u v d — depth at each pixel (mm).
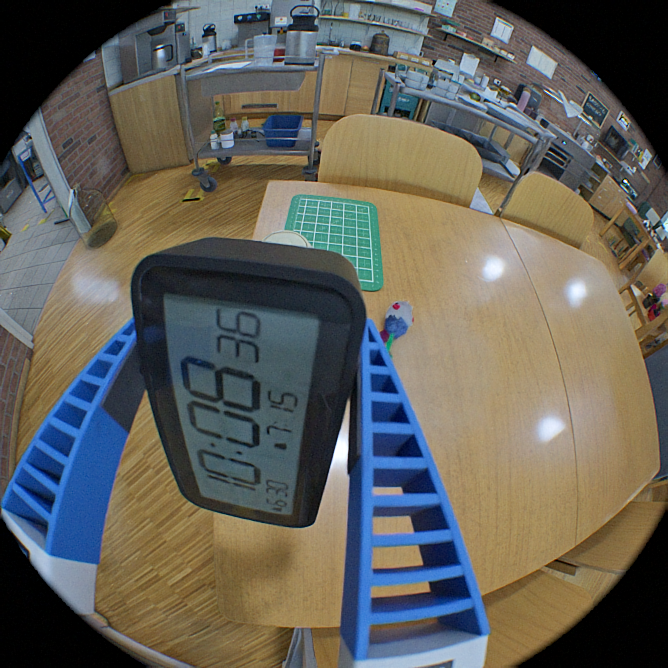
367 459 62
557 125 2022
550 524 287
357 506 58
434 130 521
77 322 1094
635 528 245
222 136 1317
